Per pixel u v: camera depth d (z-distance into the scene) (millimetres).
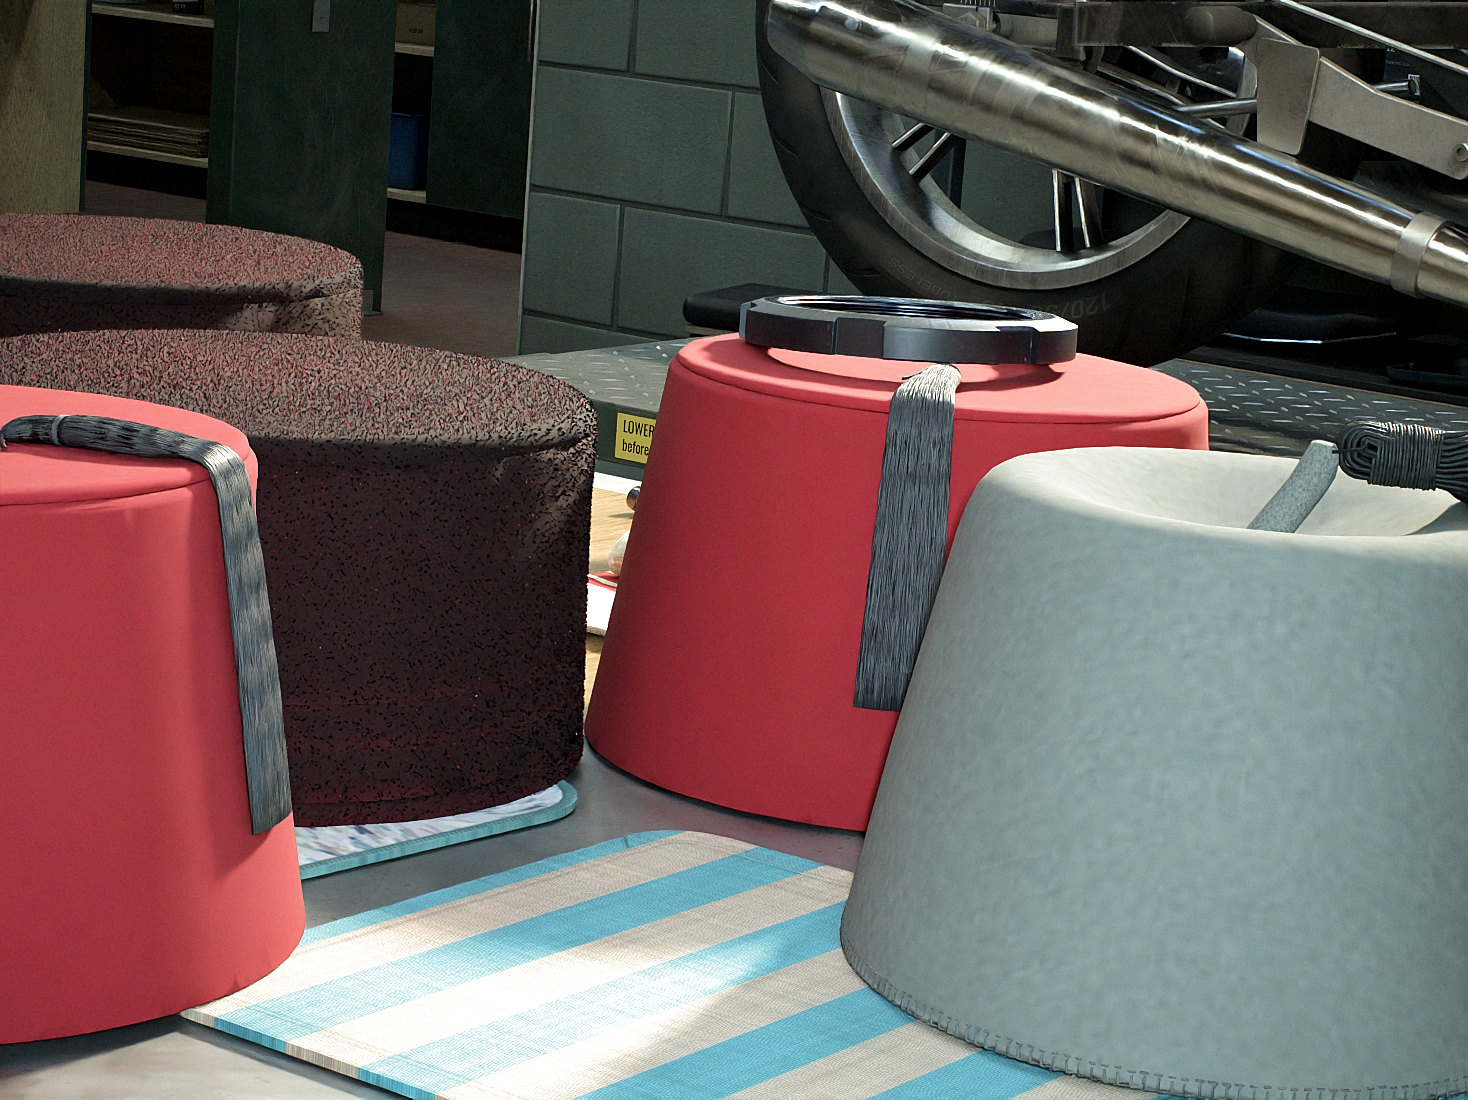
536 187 6423
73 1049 768
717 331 5663
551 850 940
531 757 976
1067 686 794
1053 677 797
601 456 3163
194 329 1191
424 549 933
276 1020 785
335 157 7734
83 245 1266
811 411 977
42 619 756
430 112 9216
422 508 930
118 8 9937
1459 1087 790
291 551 918
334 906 879
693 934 867
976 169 5856
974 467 969
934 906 813
